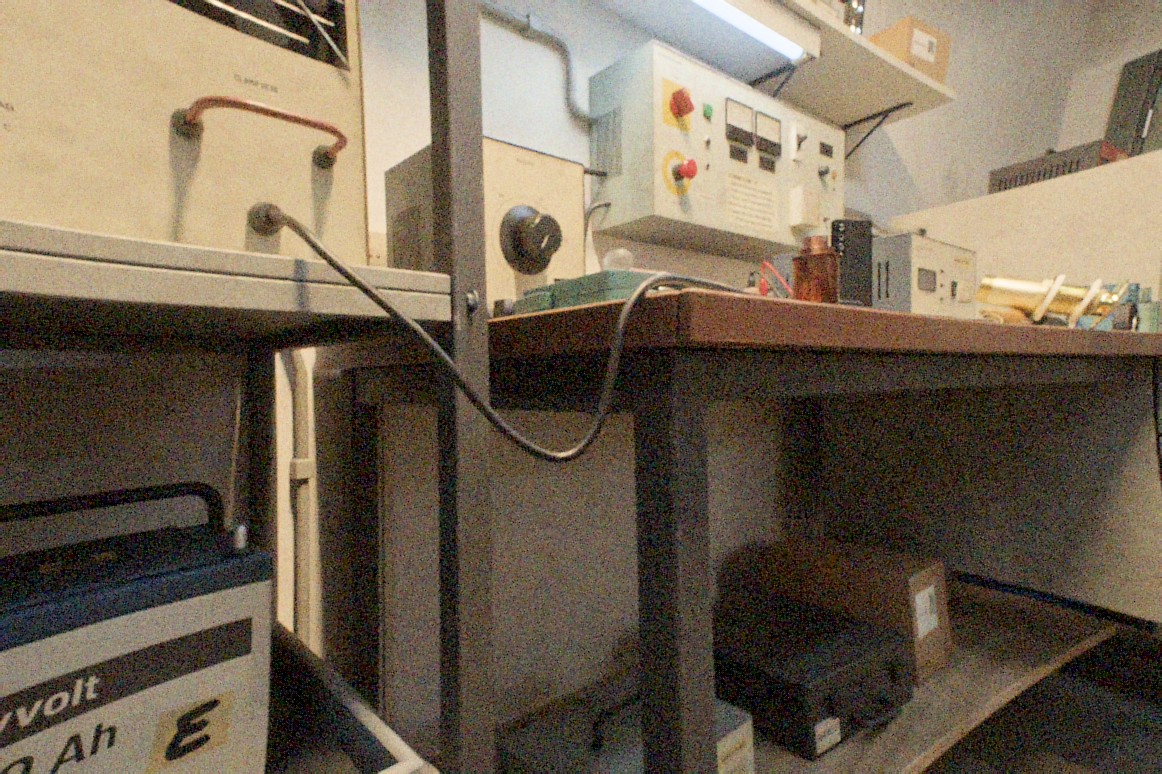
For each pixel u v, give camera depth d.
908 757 1.047
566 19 1.262
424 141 1.057
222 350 0.836
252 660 0.472
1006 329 0.759
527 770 0.809
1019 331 0.784
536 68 1.213
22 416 0.744
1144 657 1.632
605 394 0.409
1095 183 1.768
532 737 0.862
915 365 0.719
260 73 0.424
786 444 1.784
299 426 0.900
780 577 1.435
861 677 1.107
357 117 0.465
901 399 1.482
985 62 2.646
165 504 0.820
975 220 1.925
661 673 0.458
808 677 1.039
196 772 0.454
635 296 0.417
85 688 0.416
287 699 0.603
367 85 0.996
